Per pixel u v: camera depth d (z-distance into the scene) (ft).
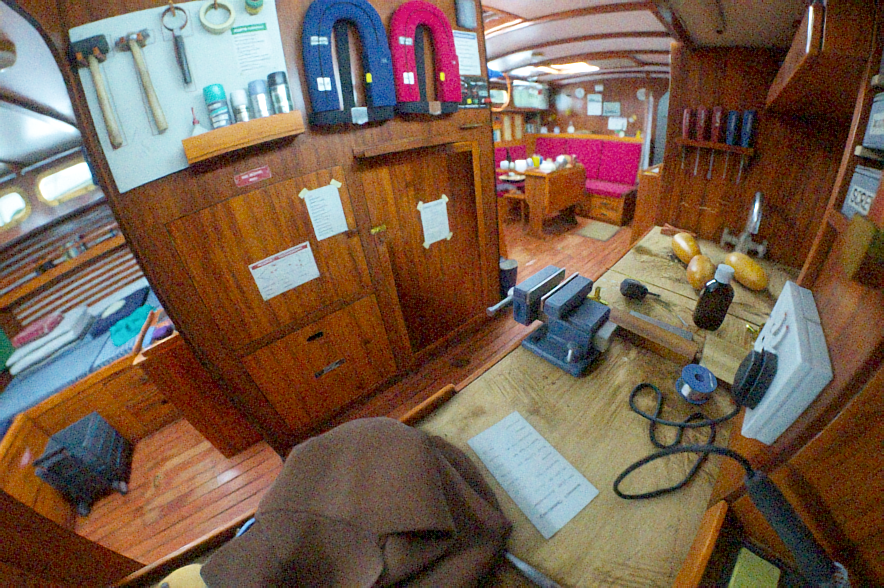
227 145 2.125
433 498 0.722
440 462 0.876
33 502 1.689
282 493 0.747
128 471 3.320
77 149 3.290
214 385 3.393
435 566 0.606
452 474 0.827
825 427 0.331
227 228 2.634
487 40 5.886
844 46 0.270
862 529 0.244
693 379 1.004
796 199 1.537
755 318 1.332
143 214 1.986
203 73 1.846
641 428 0.962
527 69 9.280
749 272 1.531
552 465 0.912
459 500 0.760
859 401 0.267
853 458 0.277
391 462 0.840
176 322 2.412
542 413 1.112
